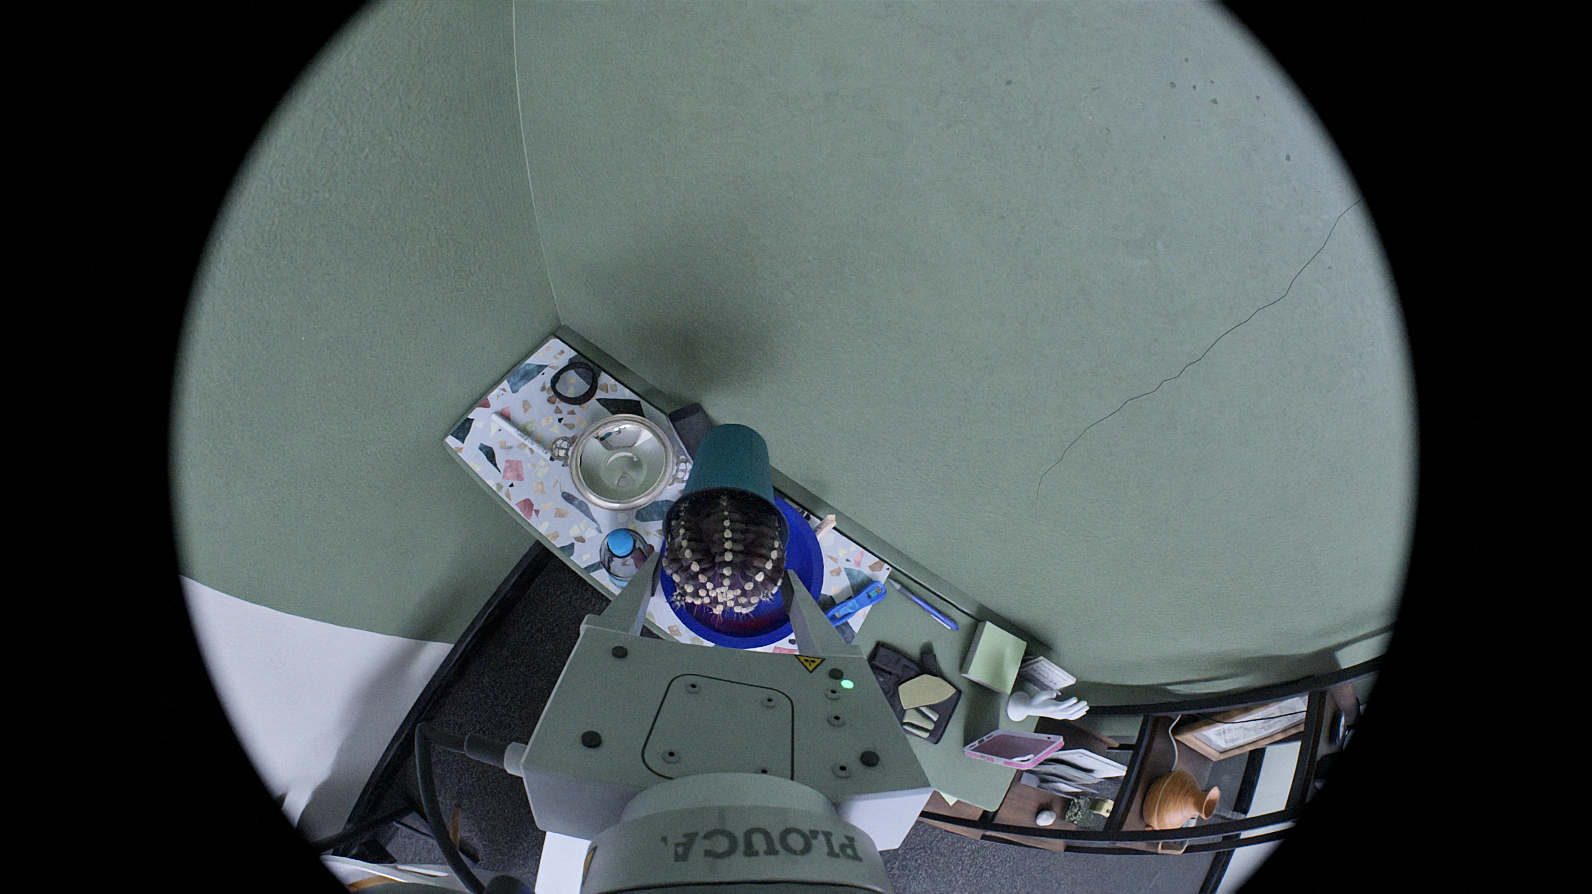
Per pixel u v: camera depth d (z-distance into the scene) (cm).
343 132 18.1
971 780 52.1
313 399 31.1
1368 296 9.2
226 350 16.6
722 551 25.5
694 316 49.7
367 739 60.0
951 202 25.4
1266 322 16.7
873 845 8.0
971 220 25.6
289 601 33.9
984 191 23.5
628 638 15.8
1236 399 21.5
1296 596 25.7
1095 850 57.2
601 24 23.7
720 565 25.4
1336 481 17.3
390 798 68.7
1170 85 11.7
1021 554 50.0
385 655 61.9
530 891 5.0
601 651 14.5
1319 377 15.3
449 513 67.9
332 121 16.1
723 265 41.0
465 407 59.4
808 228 33.0
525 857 76.2
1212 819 112.8
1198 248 17.4
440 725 87.4
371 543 50.0
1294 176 9.7
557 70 29.2
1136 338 24.3
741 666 15.8
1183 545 33.3
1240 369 20.0
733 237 37.6
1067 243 22.9
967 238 26.8
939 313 32.7
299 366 27.4
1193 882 91.6
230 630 21.3
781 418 56.4
